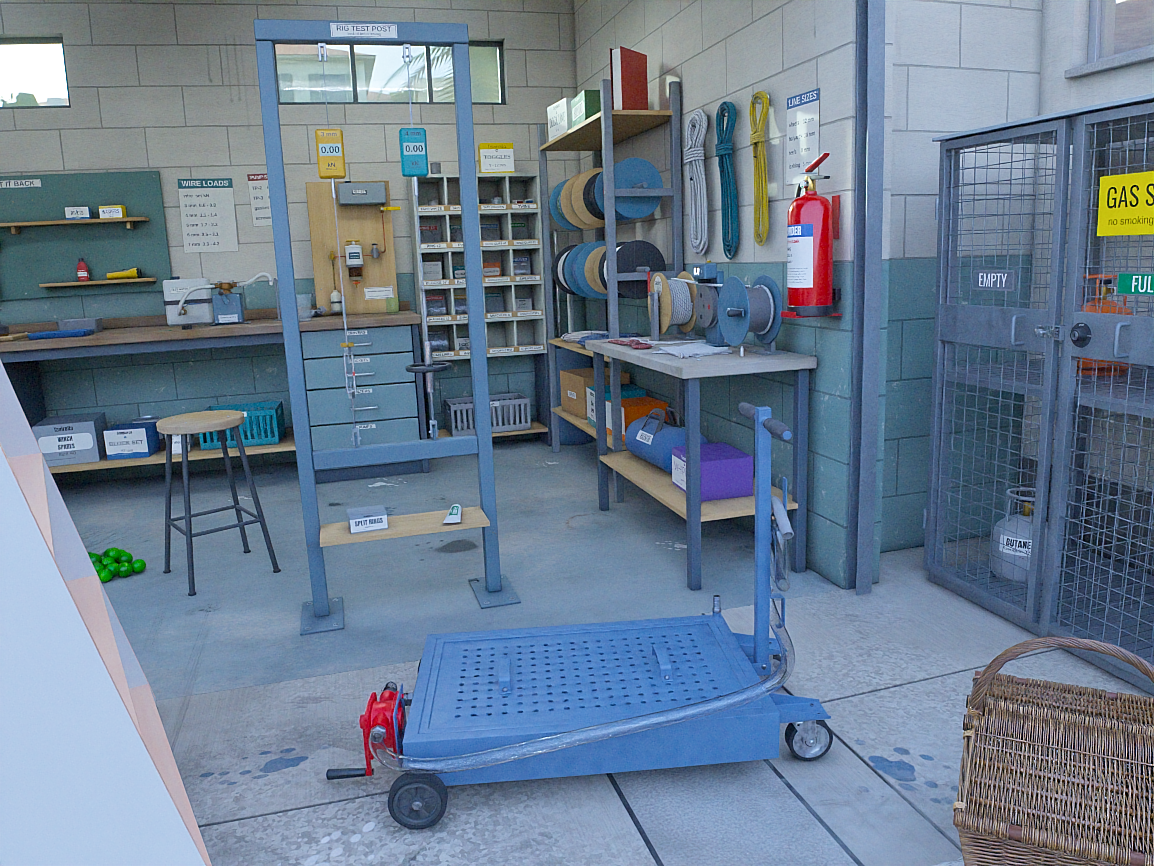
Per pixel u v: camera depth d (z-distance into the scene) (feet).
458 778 5.786
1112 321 6.869
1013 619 8.403
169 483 10.636
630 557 10.845
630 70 12.611
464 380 17.775
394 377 15.184
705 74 11.581
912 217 9.844
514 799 6.003
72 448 14.272
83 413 15.218
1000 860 4.328
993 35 9.720
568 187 15.051
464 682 6.544
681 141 12.581
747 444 11.471
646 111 12.292
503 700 6.249
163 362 16.025
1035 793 4.333
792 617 8.846
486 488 9.555
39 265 15.041
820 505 9.812
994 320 8.167
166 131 15.309
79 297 15.395
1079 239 7.119
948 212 8.728
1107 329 6.924
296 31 8.124
